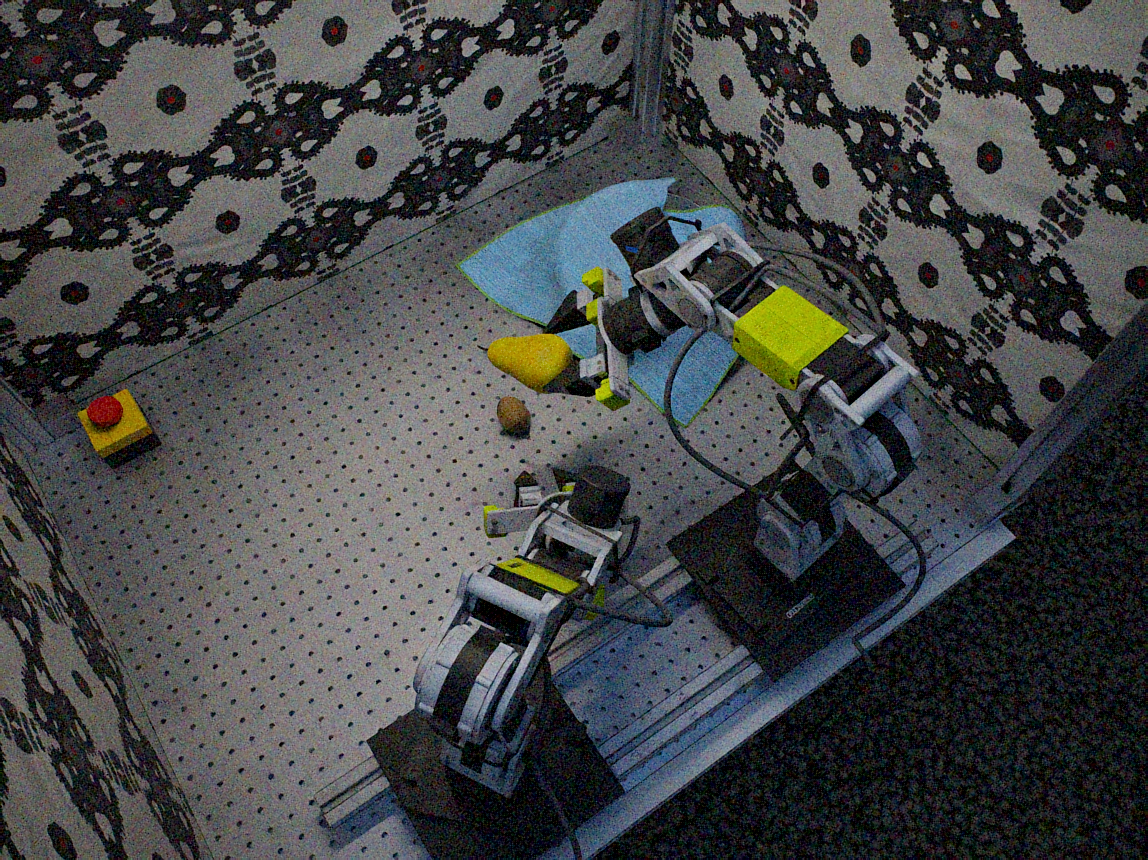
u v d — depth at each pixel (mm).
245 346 1392
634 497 1279
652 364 1340
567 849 1076
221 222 1253
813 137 1277
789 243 1445
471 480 1290
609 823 1089
